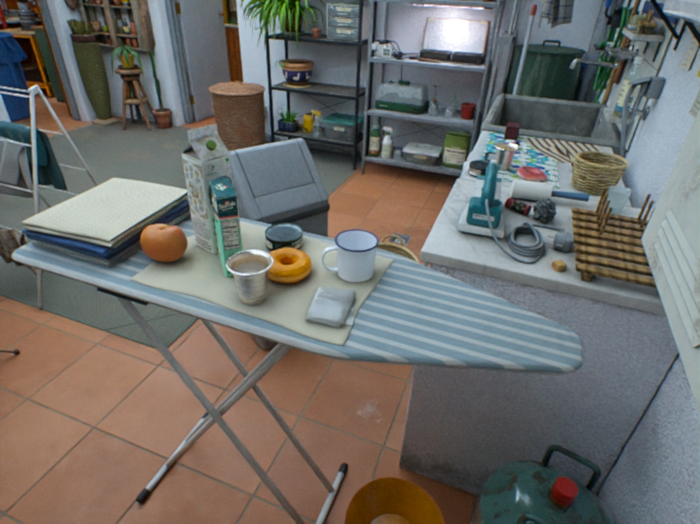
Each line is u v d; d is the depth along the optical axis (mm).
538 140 1851
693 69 1309
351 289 888
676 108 1372
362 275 901
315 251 1005
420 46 3507
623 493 1090
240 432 1623
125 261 950
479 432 1303
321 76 3916
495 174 1099
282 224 1044
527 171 1473
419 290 895
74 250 935
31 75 5537
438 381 1263
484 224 1102
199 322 2122
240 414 1689
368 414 1707
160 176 3580
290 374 1864
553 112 2489
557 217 1237
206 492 1434
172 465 1508
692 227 670
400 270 954
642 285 970
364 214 3136
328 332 779
